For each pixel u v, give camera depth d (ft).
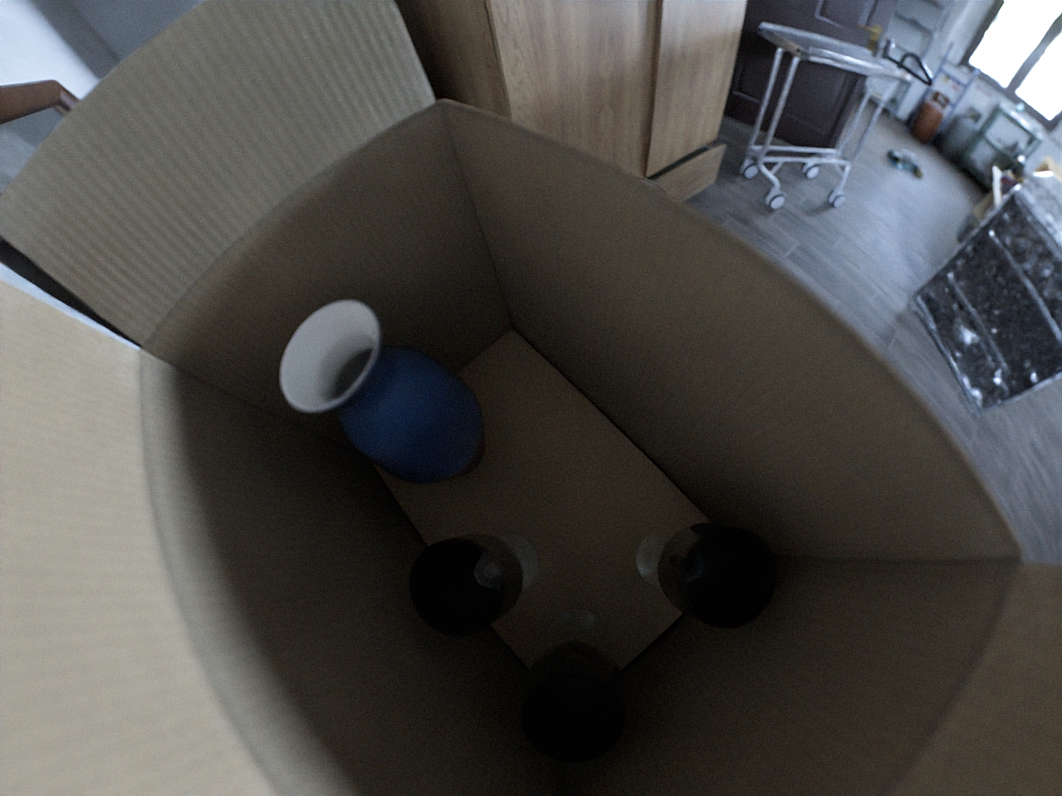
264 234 0.623
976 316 2.918
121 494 0.326
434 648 0.831
